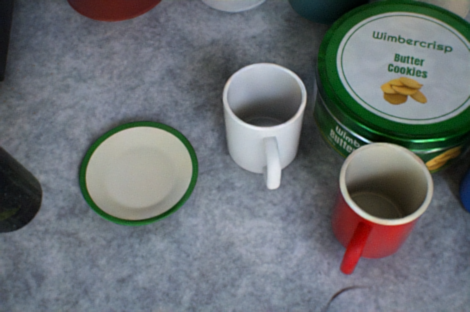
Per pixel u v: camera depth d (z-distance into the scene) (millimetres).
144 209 623
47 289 589
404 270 590
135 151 662
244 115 671
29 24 770
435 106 595
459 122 584
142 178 644
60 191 644
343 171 542
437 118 587
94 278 594
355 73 618
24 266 602
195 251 605
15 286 591
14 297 586
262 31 754
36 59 740
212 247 607
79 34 759
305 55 733
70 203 637
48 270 599
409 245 603
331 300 576
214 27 760
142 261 601
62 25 768
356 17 658
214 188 642
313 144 667
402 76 615
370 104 598
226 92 592
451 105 595
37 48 749
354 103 599
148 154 659
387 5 666
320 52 633
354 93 605
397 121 587
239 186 642
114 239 614
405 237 562
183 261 600
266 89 641
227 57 734
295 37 748
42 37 758
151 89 712
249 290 583
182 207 631
